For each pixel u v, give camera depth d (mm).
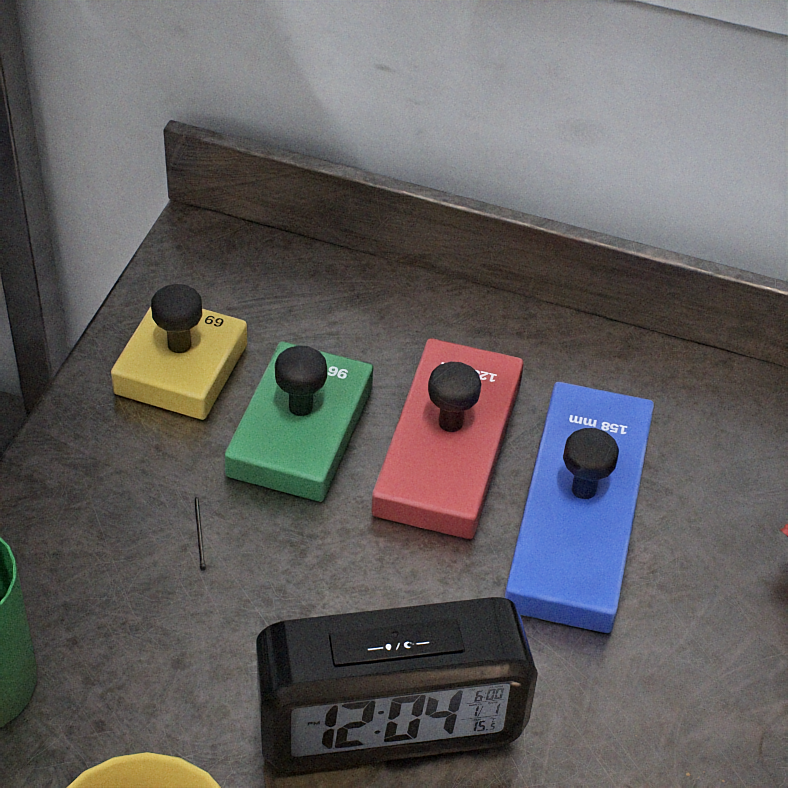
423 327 1100
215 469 1018
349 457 1028
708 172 1046
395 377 1071
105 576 964
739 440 1049
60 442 1026
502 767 896
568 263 1089
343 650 845
